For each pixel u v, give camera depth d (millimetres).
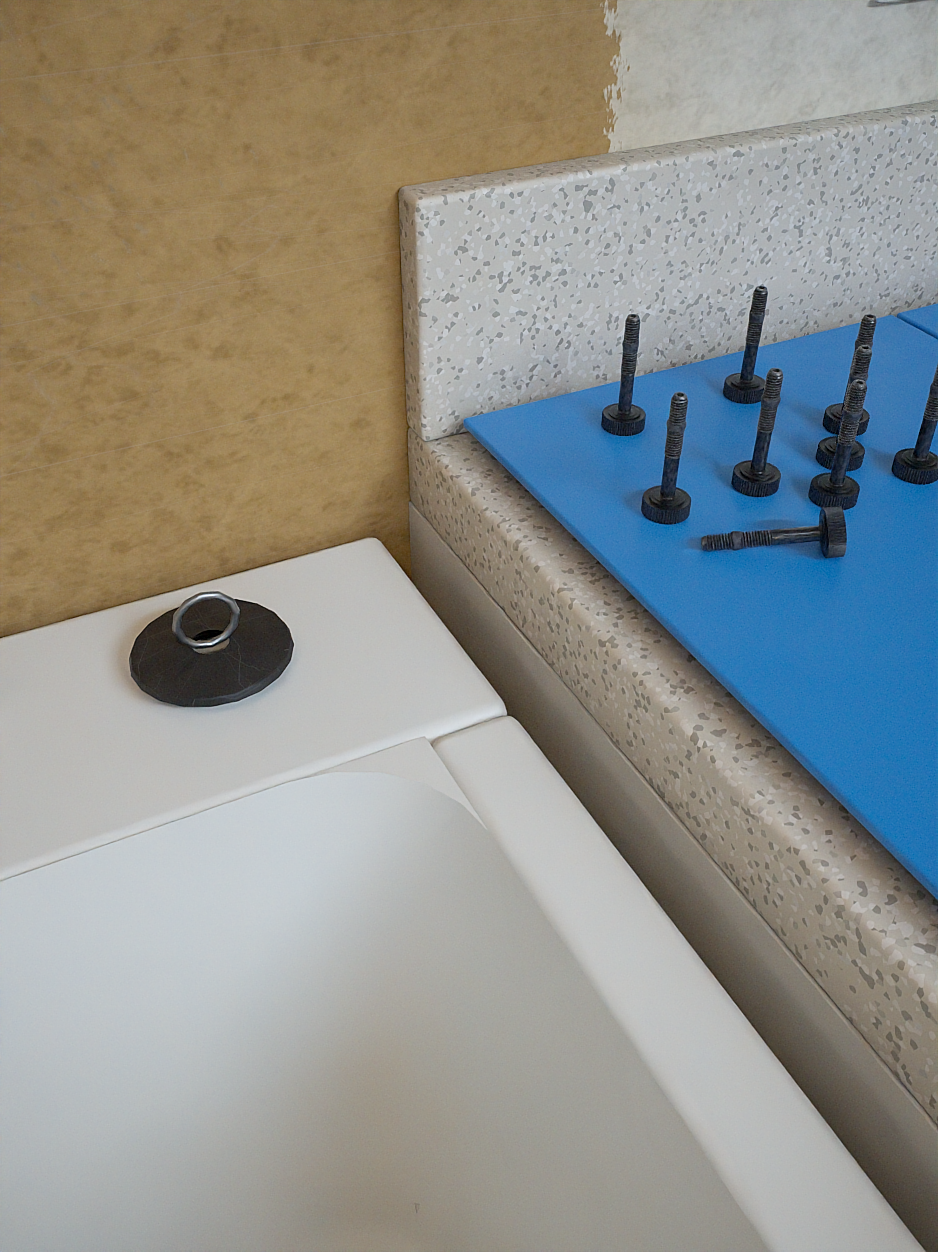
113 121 371
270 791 383
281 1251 542
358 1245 554
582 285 467
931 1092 287
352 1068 487
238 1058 452
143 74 367
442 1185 522
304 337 445
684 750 351
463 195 421
